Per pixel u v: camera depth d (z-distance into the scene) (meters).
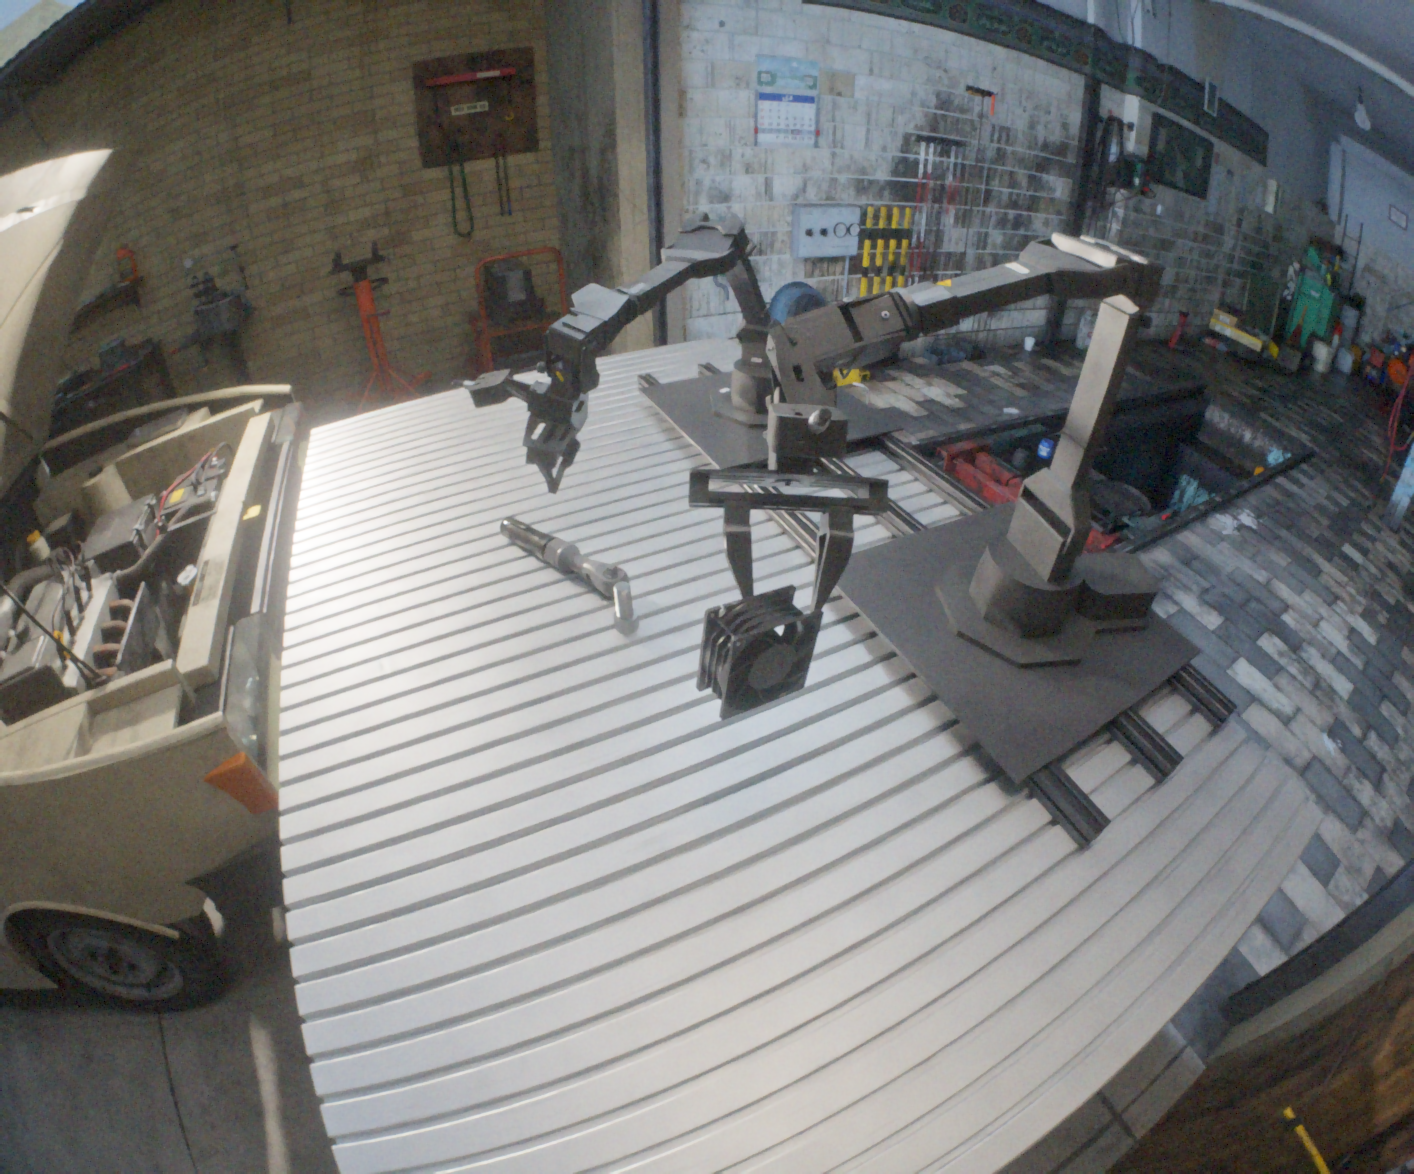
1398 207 4.139
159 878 0.720
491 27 2.426
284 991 1.074
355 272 2.654
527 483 1.061
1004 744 0.611
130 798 0.646
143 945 0.795
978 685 0.672
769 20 2.208
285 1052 0.964
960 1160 0.348
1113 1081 0.940
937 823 0.586
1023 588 0.681
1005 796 0.605
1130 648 0.711
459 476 1.086
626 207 2.457
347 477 1.101
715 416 1.168
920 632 0.736
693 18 2.090
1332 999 0.613
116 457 1.381
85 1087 0.634
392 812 0.598
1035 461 3.033
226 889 0.815
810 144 2.706
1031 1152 0.858
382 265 3.013
